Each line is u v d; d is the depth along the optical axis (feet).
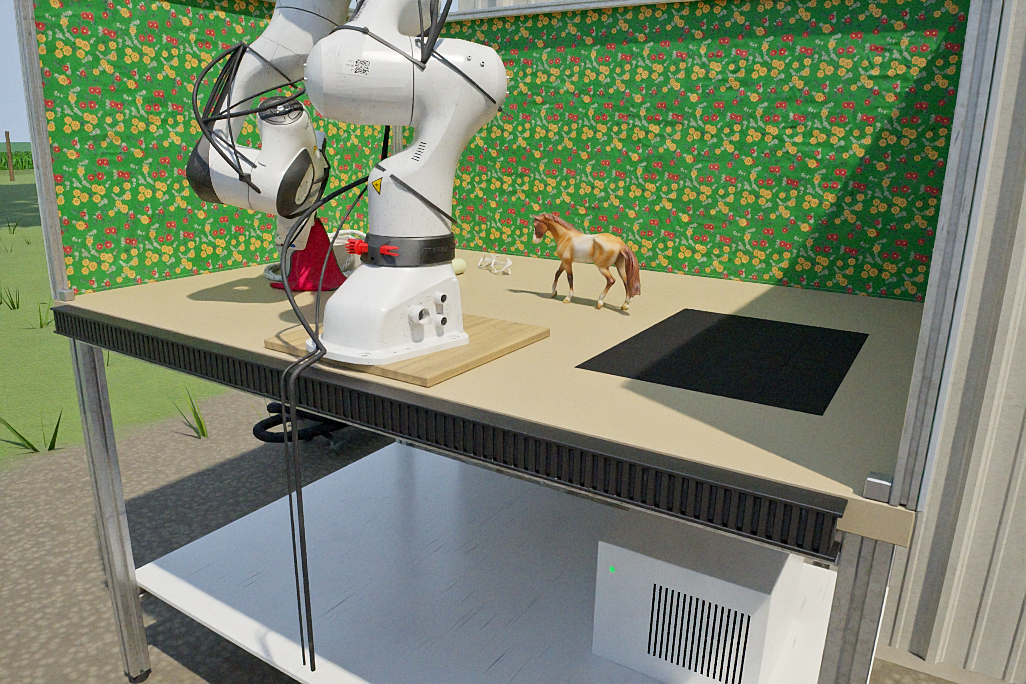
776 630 3.743
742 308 4.117
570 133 5.402
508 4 5.672
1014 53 4.089
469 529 5.358
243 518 5.436
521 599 4.536
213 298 4.138
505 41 5.524
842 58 4.317
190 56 4.534
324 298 4.183
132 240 4.412
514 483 6.101
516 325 3.464
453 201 6.119
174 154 4.556
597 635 4.001
